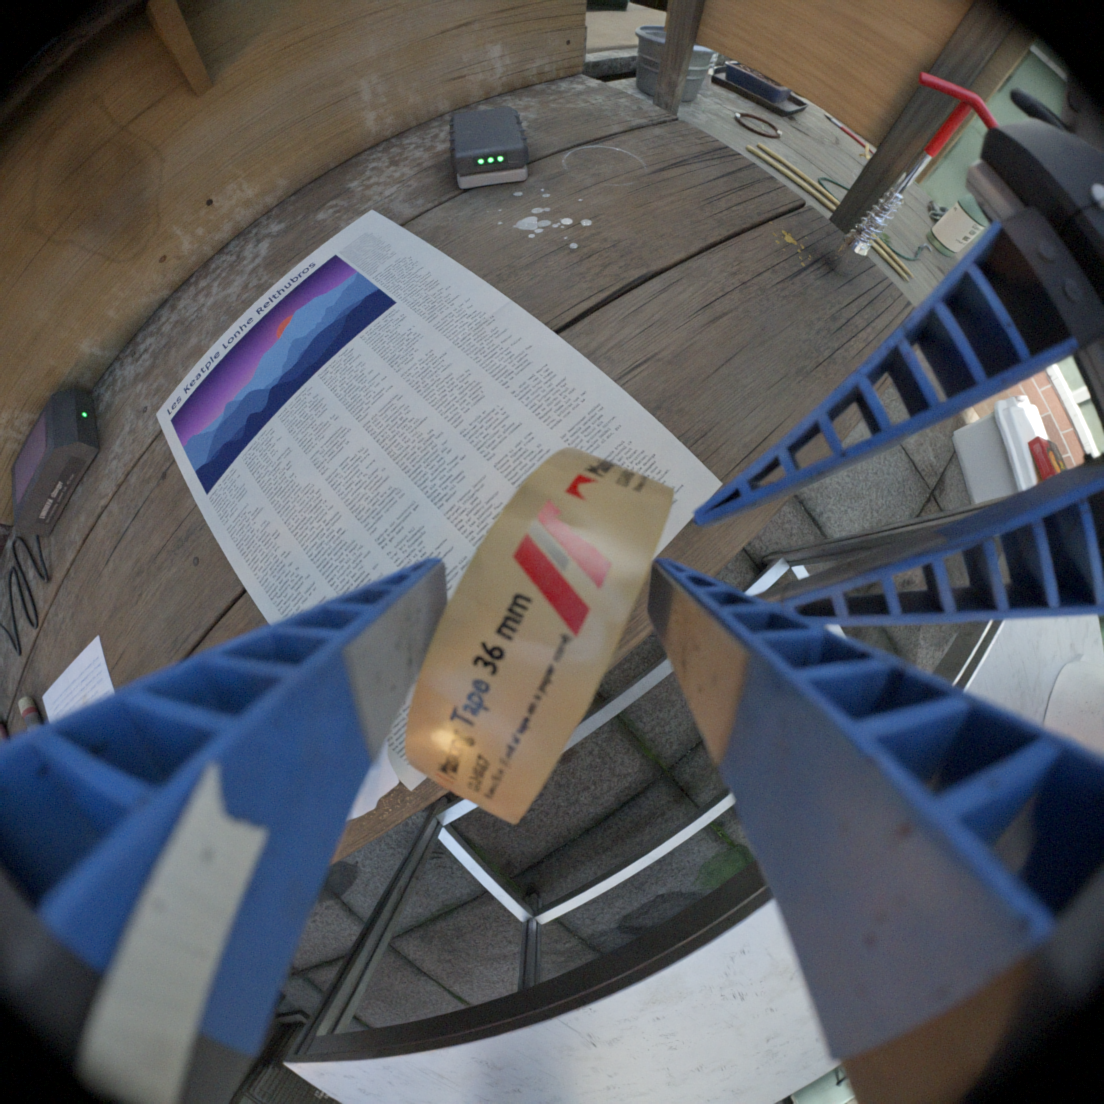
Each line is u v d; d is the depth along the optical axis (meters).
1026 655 0.225
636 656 1.081
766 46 0.188
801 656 0.052
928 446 1.163
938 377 0.064
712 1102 0.160
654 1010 0.193
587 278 0.275
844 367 0.267
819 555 0.831
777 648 0.052
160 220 0.206
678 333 0.268
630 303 0.272
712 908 0.238
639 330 0.268
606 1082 0.176
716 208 0.289
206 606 0.245
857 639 1.079
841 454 0.070
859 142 0.379
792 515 1.127
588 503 0.095
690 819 0.907
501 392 0.261
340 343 0.268
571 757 1.046
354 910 0.967
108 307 0.227
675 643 0.080
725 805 0.892
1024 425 0.828
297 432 0.259
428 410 0.260
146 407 0.267
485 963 0.945
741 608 0.064
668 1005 0.194
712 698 0.059
